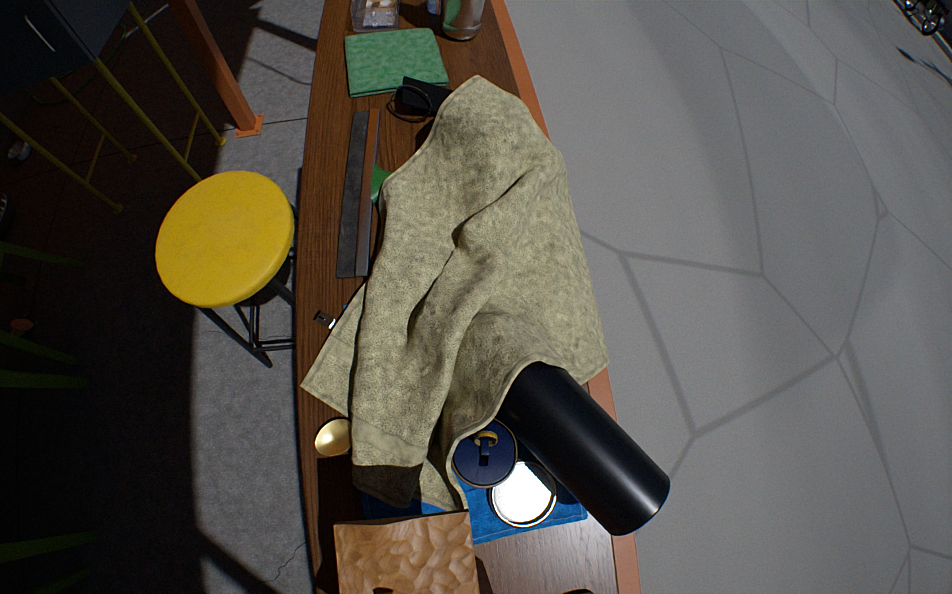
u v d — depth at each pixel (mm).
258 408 1204
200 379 1207
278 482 1137
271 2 1881
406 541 227
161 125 1526
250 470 1136
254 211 681
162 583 960
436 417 320
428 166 417
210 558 1020
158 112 1550
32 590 673
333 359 365
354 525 227
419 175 416
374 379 329
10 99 1368
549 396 292
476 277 358
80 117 1508
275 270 670
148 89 1596
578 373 376
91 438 1075
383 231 416
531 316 386
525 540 336
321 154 446
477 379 306
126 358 1188
